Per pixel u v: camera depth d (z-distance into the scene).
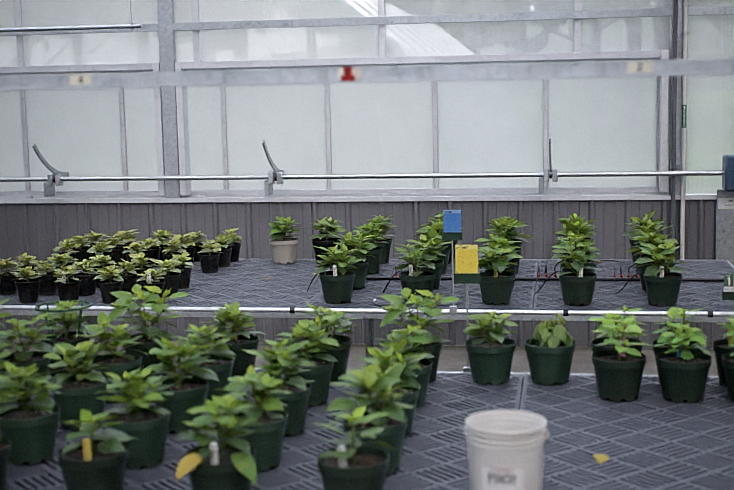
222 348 3.641
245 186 8.101
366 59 7.729
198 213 8.072
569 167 7.739
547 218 7.703
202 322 8.172
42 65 8.139
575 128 7.700
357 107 7.907
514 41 7.616
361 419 2.664
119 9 8.000
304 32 7.822
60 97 8.226
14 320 3.731
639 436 3.213
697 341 3.503
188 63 7.921
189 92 8.075
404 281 5.219
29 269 5.485
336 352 3.851
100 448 2.729
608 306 5.085
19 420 3.028
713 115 7.482
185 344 3.377
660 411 3.462
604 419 3.382
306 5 7.796
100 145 8.226
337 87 7.910
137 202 8.106
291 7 7.814
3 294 5.696
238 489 2.673
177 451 3.166
